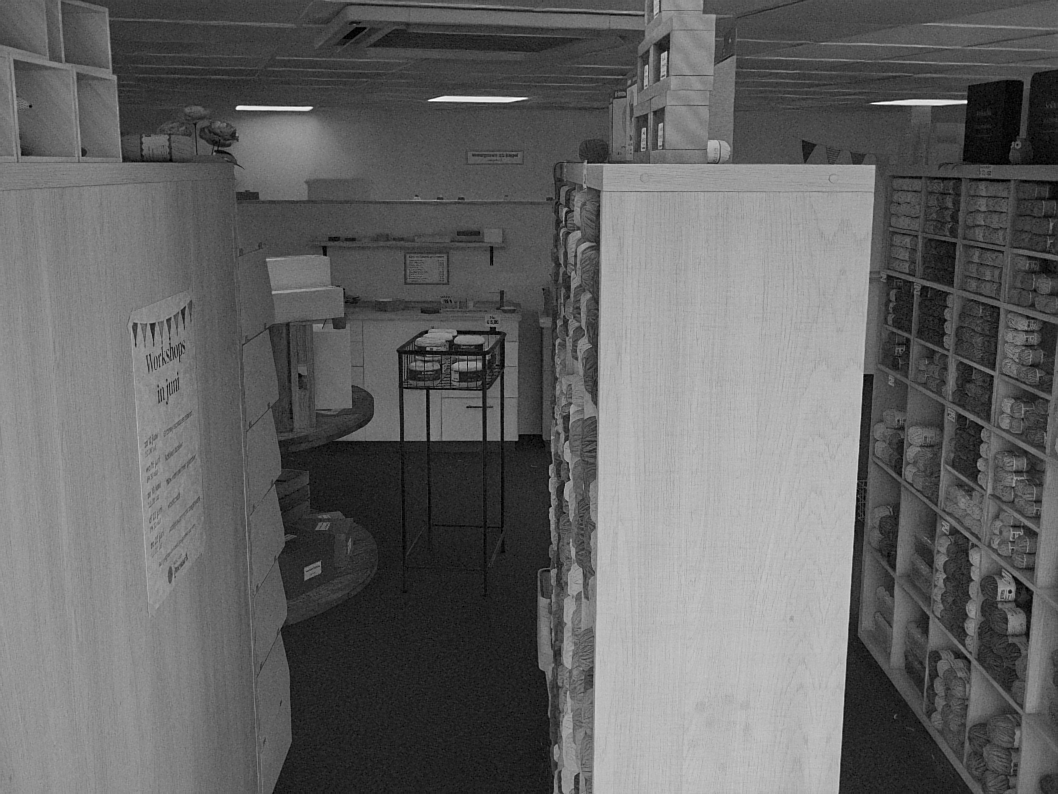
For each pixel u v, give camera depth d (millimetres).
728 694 1822
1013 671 3207
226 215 2881
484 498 4909
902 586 4069
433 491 6585
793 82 6431
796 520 1768
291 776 3524
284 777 3518
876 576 4501
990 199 3352
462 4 3302
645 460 1746
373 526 5949
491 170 10028
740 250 1687
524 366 7890
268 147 9962
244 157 9976
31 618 1709
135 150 2697
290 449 4566
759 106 9132
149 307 2263
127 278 2137
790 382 1727
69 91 1895
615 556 1775
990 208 3356
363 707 3972
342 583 4984
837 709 1830
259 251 3254
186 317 2521
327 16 3586
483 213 7686
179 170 2466
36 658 1727
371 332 7255
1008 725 3270
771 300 1702
